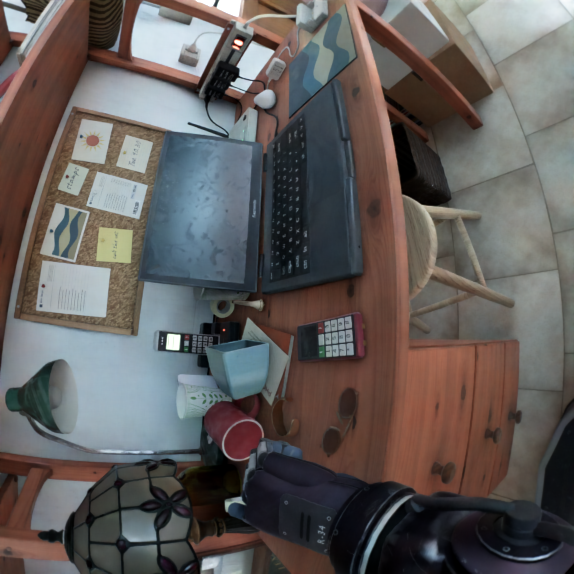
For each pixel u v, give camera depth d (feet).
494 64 2.149
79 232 2.221
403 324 0.889
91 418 2.017
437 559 0.207
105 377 2.131
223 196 1.818
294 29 1.955
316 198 1.349
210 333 2.183
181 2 1.855
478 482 1.193
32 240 2.041
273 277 1.607
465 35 2.451
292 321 1.462
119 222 2.374
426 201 2.831
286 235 1.548
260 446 0.636
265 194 1.877
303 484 0.483
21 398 1.237
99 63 2.553
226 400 1.892
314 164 1.402
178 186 1.797
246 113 2.378
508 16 1.854
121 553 0.581
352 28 1.274
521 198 1.980
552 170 1.676
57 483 1.778
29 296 1.979
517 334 1.874
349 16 1.301
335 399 1.067
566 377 1.368
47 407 1.166
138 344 2.290
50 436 1.517
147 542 0.622
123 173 2.457
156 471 0.888
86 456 1.929
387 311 0.932
